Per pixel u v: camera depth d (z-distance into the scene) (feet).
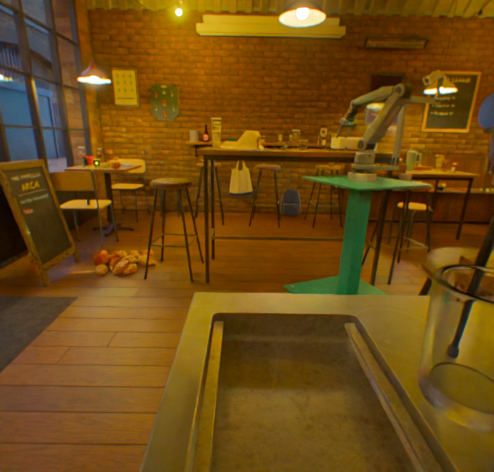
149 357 5.180
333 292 7.426
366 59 13.433
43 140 10.179
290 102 13.918
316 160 6.953
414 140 14.410
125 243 10.666
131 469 3.432
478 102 13.935
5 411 4.118
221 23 12.842
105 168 10.594
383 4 12.683
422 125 14.176
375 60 13.430
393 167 6.414
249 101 13.902
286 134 14.320
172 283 7.817
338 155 6.796
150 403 4.287
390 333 0.968
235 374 0.781
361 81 13.672
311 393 0.727
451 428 0.651
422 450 0.530
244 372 0.788
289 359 0.838
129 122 14.152
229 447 0.596
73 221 12.187
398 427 0.641
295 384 0.753
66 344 5.461
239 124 14.187
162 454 0.585
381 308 1.112
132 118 14.102
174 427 0.640
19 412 4.107
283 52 13.332
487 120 0.503
